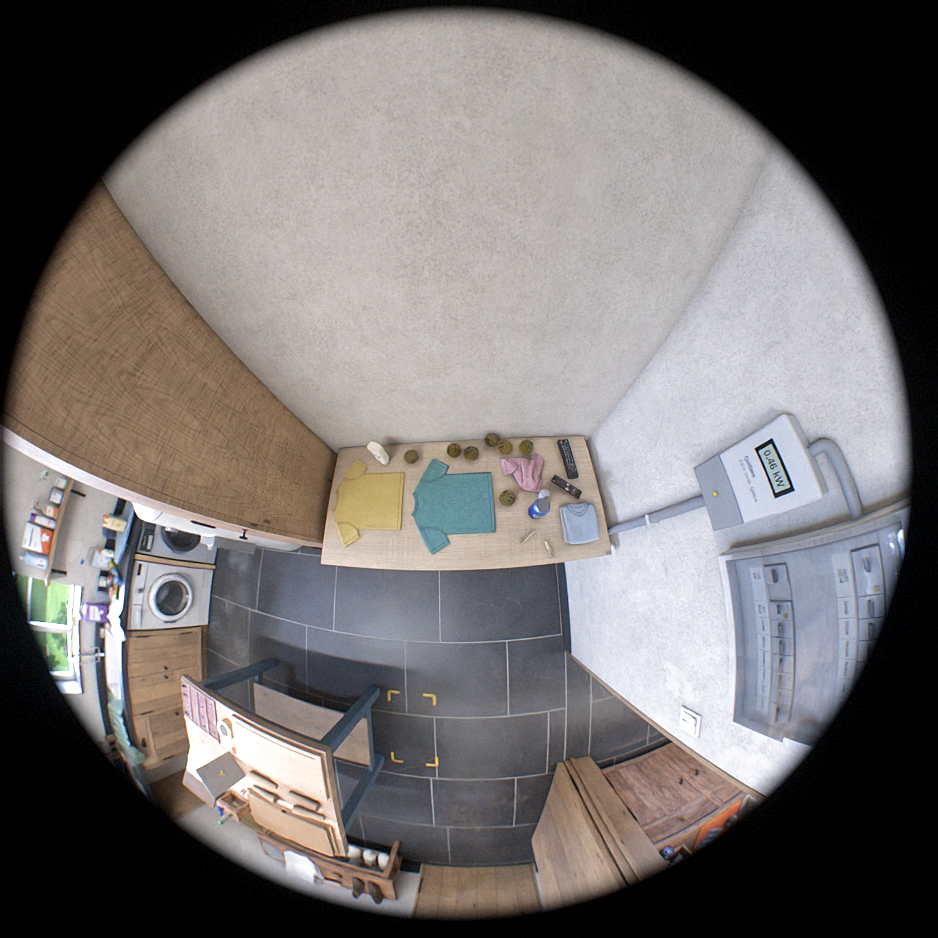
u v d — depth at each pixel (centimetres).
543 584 145.2
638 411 68.8
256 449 62.6
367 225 29.7
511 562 82.7
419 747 97.0
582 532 81.7
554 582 144.9
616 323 48.6
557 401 81.5
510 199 26.3
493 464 100.8
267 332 47.3
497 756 91.1
